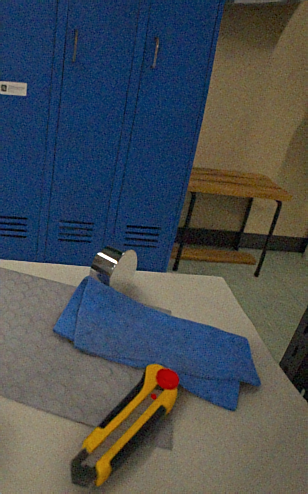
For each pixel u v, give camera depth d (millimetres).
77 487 332
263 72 1858
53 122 1595
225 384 425
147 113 1548
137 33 1424
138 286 598
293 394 421
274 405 407
